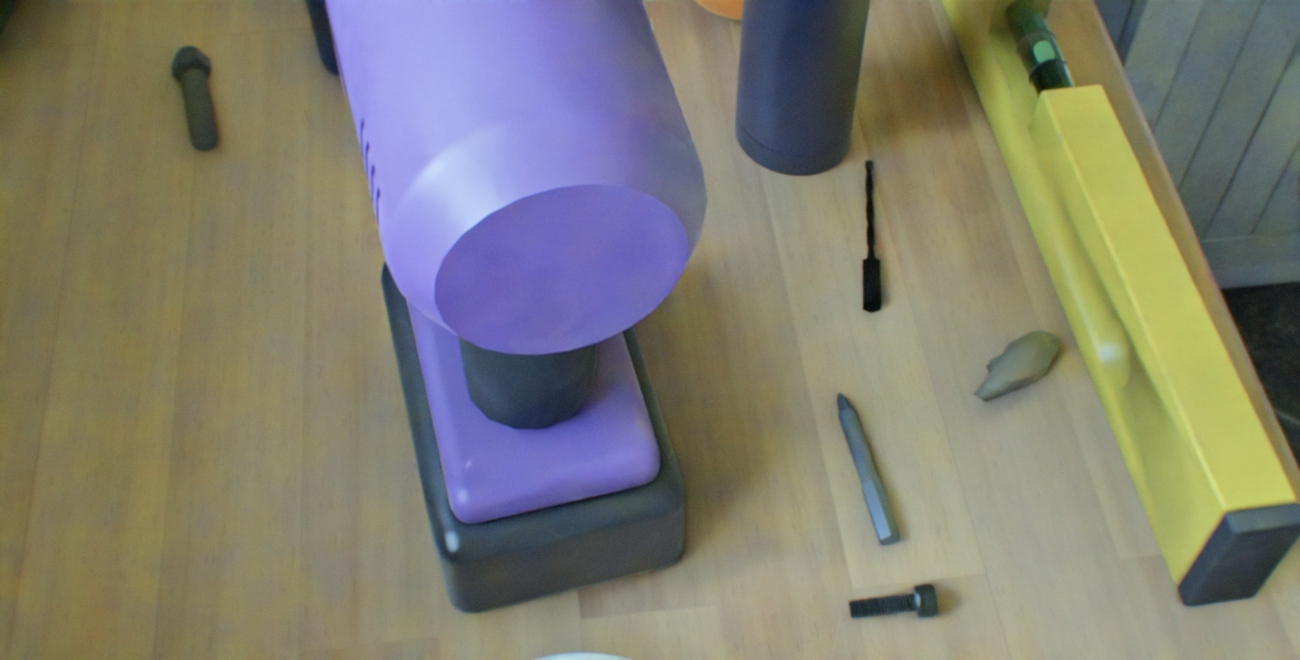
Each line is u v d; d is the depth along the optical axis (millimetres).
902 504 465
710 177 545
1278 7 1210
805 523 461
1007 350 487
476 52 259
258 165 548
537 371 374
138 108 564
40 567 451
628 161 255
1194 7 1198
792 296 513
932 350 500
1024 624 442
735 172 547
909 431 481
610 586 448
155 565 452
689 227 270
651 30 292
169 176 544
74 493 466
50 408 485
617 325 286
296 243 526
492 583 423
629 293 279
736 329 505
